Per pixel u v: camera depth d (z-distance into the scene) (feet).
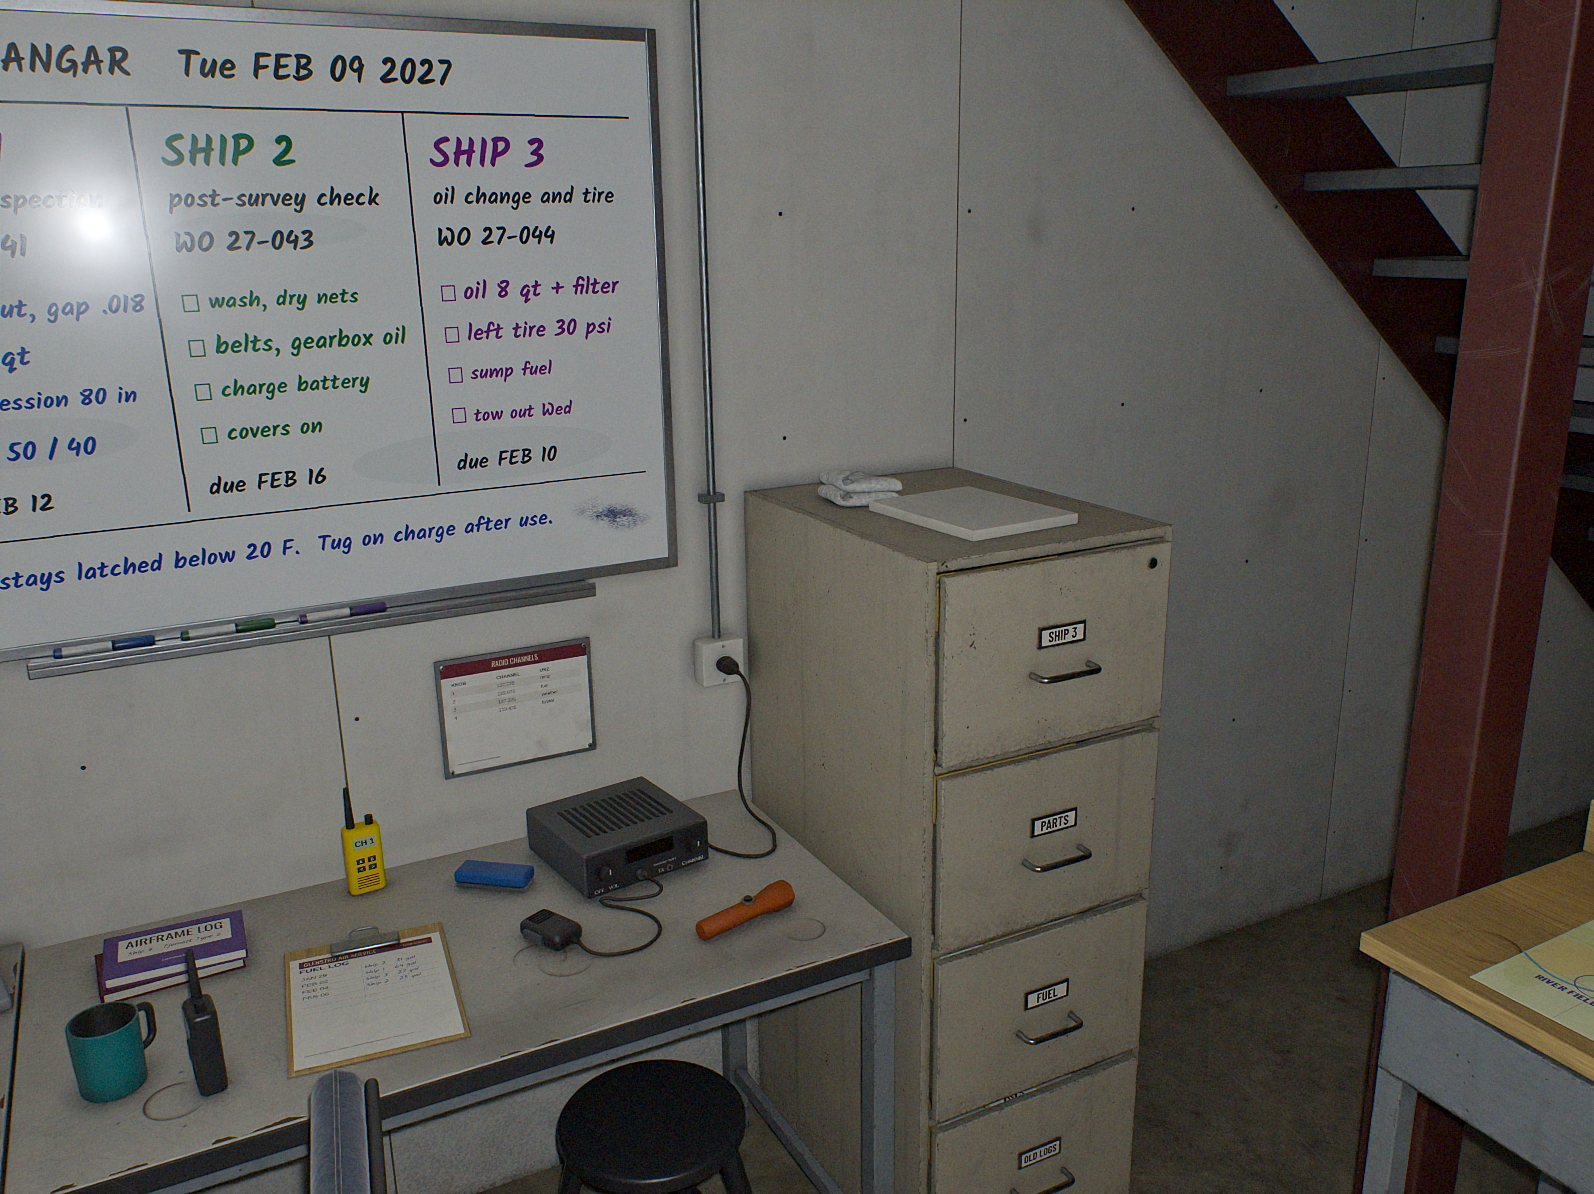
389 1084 5.422
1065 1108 7.430
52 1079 5.492
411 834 7.430
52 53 5.723
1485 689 5.510
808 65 7.428
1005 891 6.802
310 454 6.623
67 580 6.248
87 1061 5.271
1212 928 10.918
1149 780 7.104
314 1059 5.567
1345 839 11.463
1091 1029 7.371
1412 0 9.457
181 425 6.316
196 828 6.865
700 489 7.752
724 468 7.793
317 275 6.437
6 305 5.867
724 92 7.238
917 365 8.247
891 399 8.218
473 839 7.615
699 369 7.565
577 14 6.773
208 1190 7.376
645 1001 5.971
